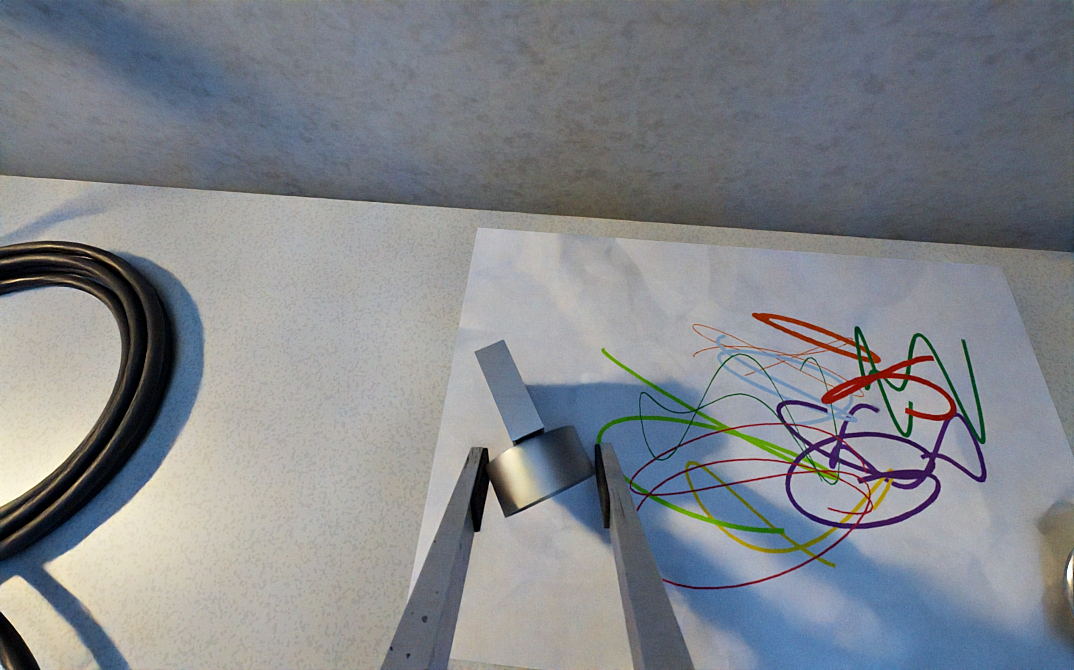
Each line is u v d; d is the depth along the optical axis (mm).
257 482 199
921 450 200
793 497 193
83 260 232
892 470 197
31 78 229
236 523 192
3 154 288
